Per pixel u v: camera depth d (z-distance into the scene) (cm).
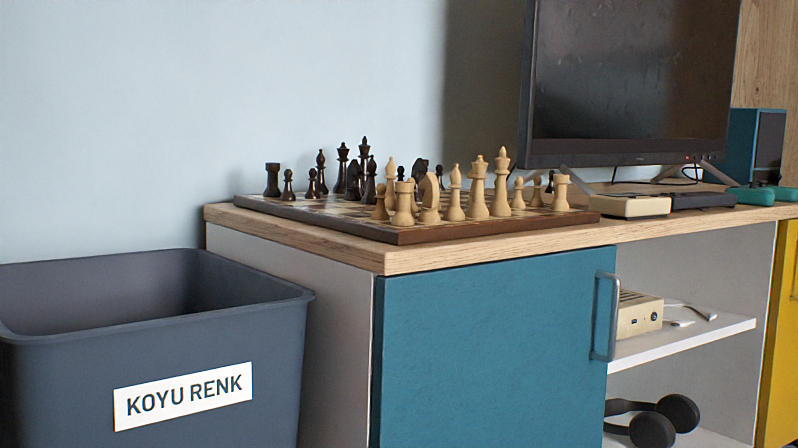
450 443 86.5
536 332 93.7
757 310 139.1
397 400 80.4
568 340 98.0
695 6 143.2
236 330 77.1
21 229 95.6
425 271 81.3
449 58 136.9
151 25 102.4
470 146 143.3
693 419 143.2
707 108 150.9
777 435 143.1
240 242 100.4
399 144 132.3
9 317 92.7
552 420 98.2
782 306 137.0
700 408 149.2
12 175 94.1
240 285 95.8
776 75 183.6
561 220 97.7
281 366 81.4
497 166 94.5
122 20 99.9
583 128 127.1
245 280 94.8
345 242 82.0
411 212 90.3
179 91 106.0
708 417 148.0
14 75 92.7
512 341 91.0
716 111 153.3
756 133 162.4
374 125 128.3
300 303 80.6
